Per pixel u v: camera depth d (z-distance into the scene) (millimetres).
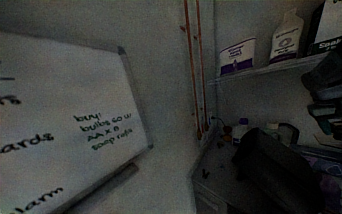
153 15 321
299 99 629
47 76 158
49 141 164
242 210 379
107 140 232
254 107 810
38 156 156
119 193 271
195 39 560
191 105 576
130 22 263
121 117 254
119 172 256
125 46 257
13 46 134
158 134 376
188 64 517
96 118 212
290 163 362
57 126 169
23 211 149
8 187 138
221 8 734
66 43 171
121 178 234
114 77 235
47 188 165
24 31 137
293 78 616
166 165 428
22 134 143
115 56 234
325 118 292
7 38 130
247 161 359
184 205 592
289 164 356
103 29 217
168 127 421
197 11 498
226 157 661
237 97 871
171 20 390
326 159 435
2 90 130
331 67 195
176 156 486
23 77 141
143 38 297
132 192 303
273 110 735
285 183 305
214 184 497
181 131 507
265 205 379
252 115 840
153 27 324
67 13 174
